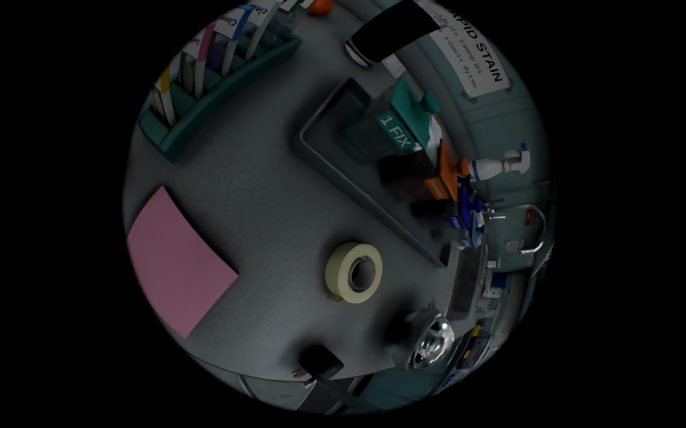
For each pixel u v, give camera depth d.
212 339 0.074
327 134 0.156
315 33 0.167
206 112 0.082
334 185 0.159
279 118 0.132
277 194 0.125
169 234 0.068
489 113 0.329
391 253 0.201
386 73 0.259
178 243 0.071
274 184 0.125
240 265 0.102
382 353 0.177
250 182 0.114
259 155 0.119
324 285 0.140
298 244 0.131
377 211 0.170
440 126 0.401
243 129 0.112
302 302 0.125
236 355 0.081
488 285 0.820
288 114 0.137
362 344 0.158
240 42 0.085
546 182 0.315
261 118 0.122
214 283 0.081
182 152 0.083
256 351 0.092
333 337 0.137
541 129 0.212
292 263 0.126
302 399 0.767
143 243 0.053
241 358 0.082
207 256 0.082
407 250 0.224
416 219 0.239
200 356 0.058
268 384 0.680
